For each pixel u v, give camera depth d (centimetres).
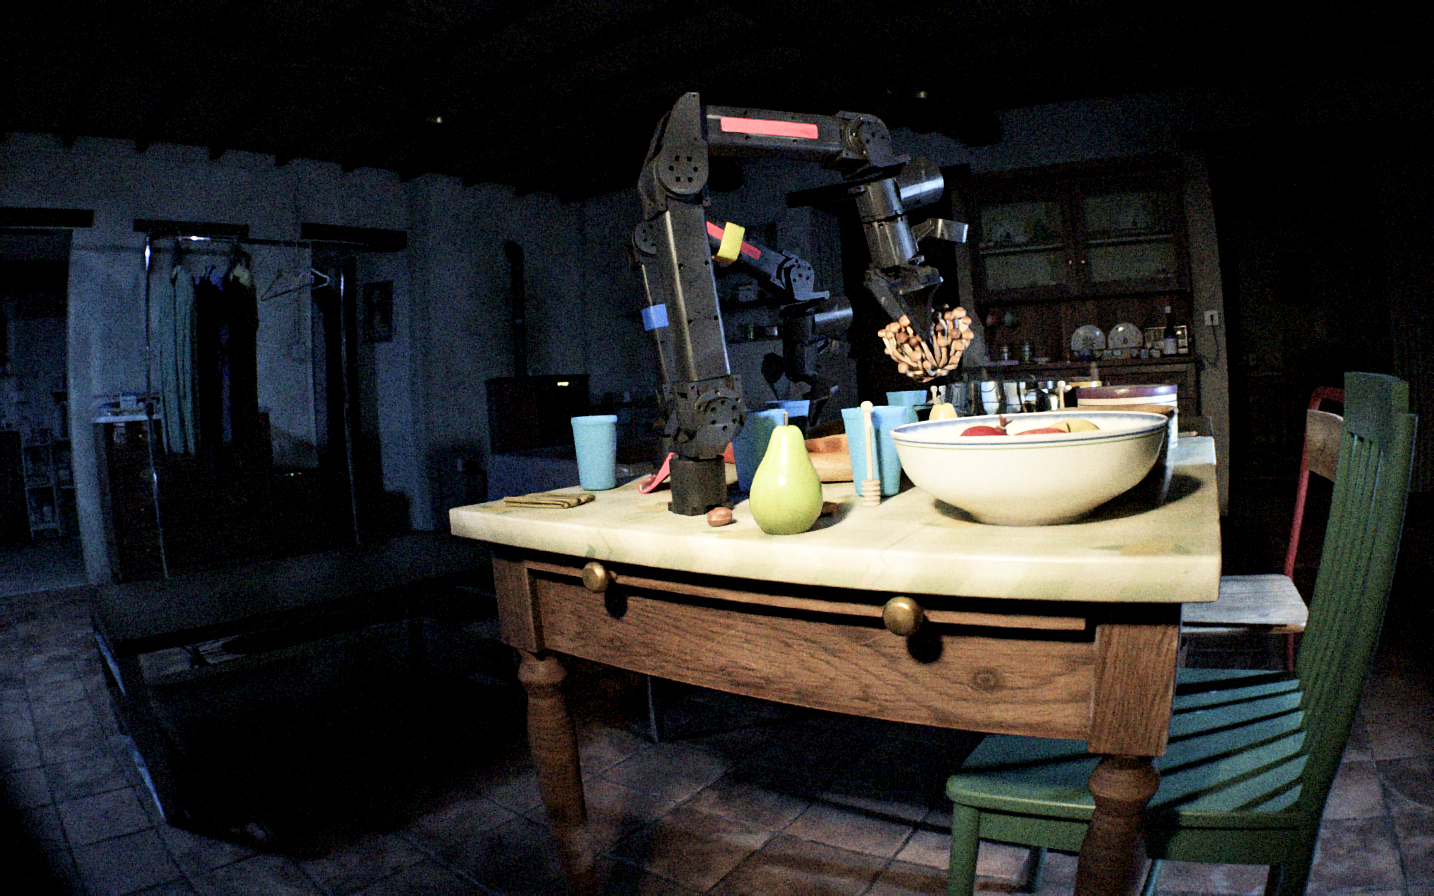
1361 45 282.6
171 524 301.3
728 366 85.1
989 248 423.4
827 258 536.2
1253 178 497.0
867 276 104.4
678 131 81.2
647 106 419.9
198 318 241.1
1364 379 72.4
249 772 144.7
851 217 762.6
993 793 73.6
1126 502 71.3
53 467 398.9
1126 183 379.0
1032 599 55.2
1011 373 401.5
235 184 377.1
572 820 93.3
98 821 101.5
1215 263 380.0
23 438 369.8
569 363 612.3
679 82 386.6
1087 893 55.7
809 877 122.6
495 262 549.9
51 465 372.6
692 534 72.8
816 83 399.9
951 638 64.2
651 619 82.0
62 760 120.2
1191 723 80.2
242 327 234.4
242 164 378.9
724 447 83.3
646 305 120.2
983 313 441.5
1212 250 380.4
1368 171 442.5
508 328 559.5
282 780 144.6
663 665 81.5
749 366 545.2
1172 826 63.0
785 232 526.0
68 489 409.5
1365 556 62.1
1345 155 355.9
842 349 137.1
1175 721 81.8
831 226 540.5
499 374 551.0
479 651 209.3
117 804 111.3
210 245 364.7
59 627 216.9
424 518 493.3
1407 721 124.9
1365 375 71.9
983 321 441.6
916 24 324.4
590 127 410.1
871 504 82.6
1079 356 391.0
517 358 557.1
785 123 88.4
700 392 83.9
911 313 95.3
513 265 556.6
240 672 173.0
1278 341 635.4
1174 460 95.8
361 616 289.6
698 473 83.0
